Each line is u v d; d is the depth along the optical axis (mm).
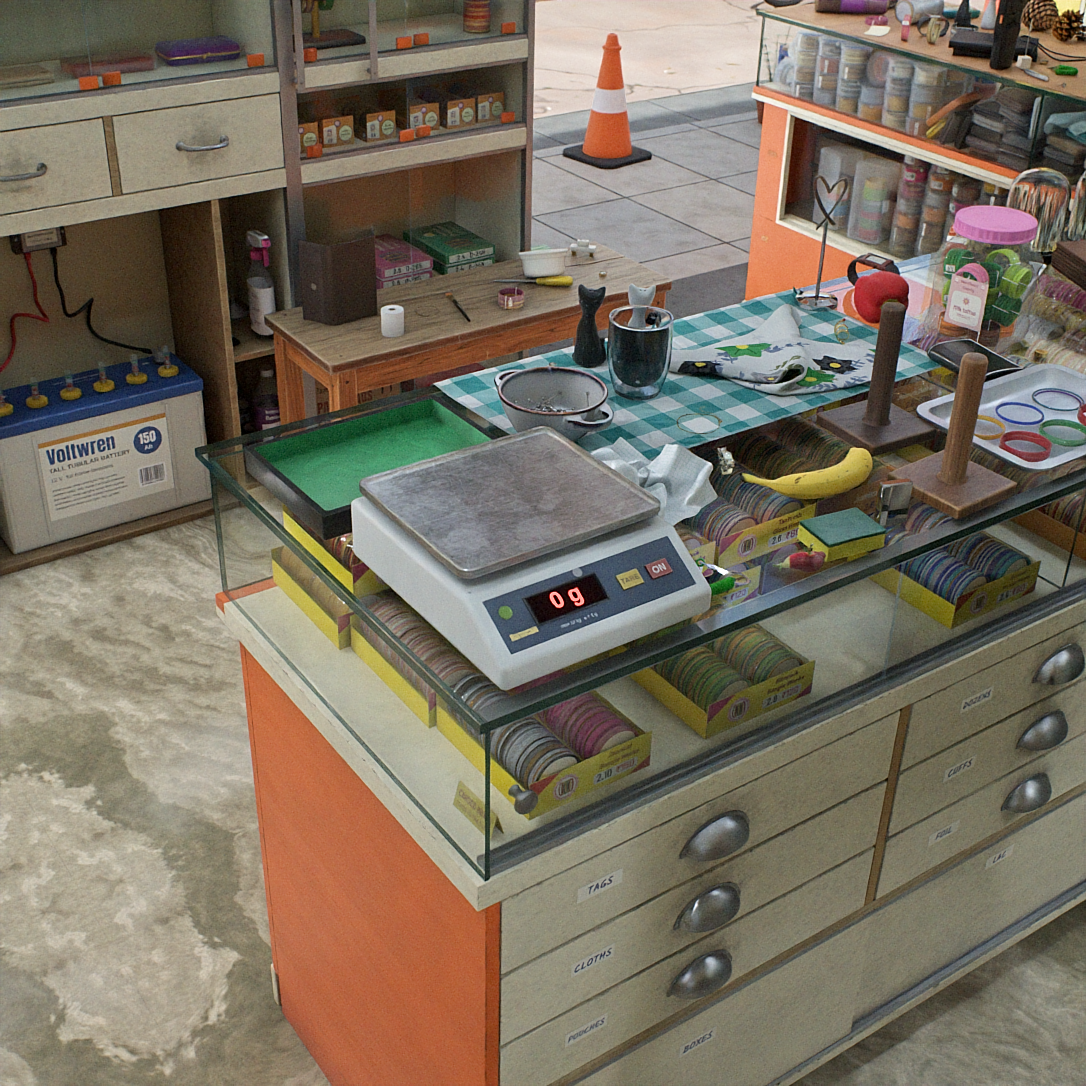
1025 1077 2205
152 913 2451
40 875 2521
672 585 1486
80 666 3037
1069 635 1973
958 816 2021
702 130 6566
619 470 1705
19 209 2968
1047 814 2191
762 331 2163
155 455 3453
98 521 3444
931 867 2043
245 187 3229
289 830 1982
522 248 3755
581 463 1603
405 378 3291
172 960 2365
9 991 2303
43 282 3410
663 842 1635
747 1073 2011
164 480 3497
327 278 3263
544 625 1413
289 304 3461
